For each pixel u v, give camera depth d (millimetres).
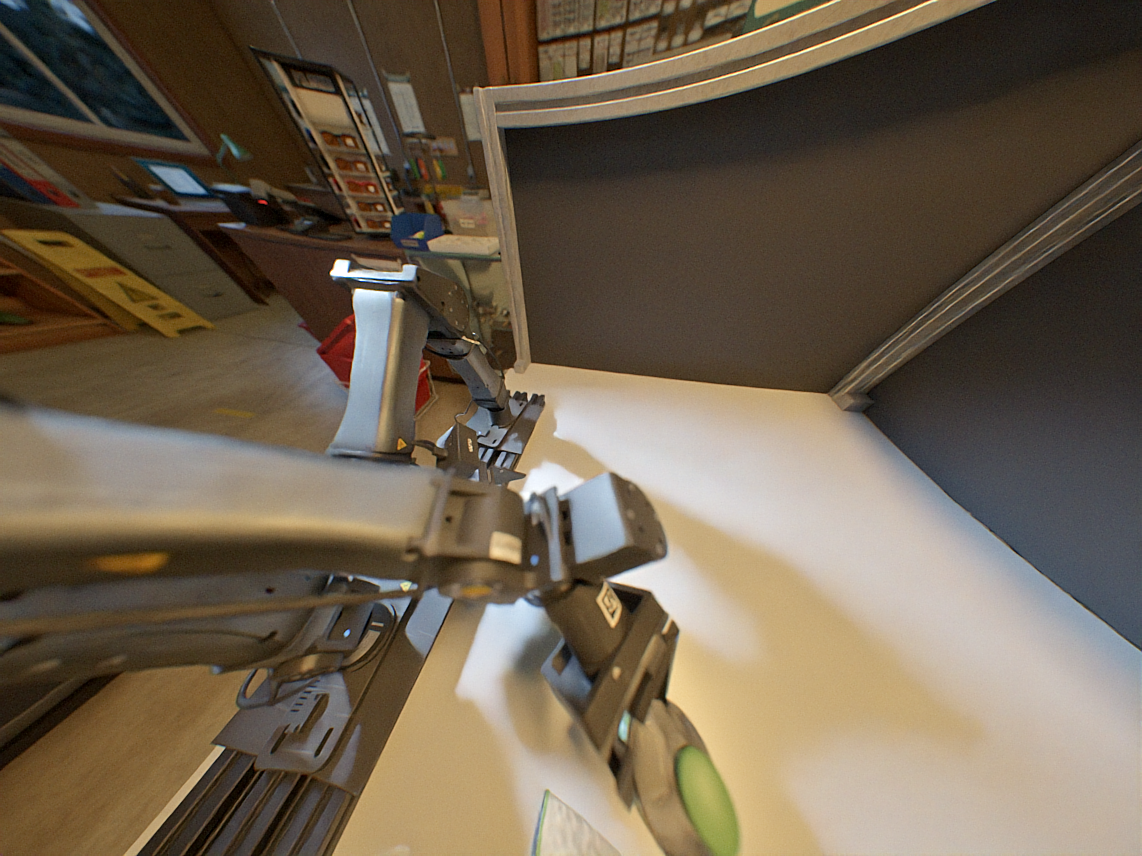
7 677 181
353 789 319
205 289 2970
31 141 2731
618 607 222
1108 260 522
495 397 569
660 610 228
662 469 634
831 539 517
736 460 647
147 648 202
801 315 692
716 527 532
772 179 561
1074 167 530
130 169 3014
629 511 175
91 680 996
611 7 2642
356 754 332
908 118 509
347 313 1867
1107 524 466
